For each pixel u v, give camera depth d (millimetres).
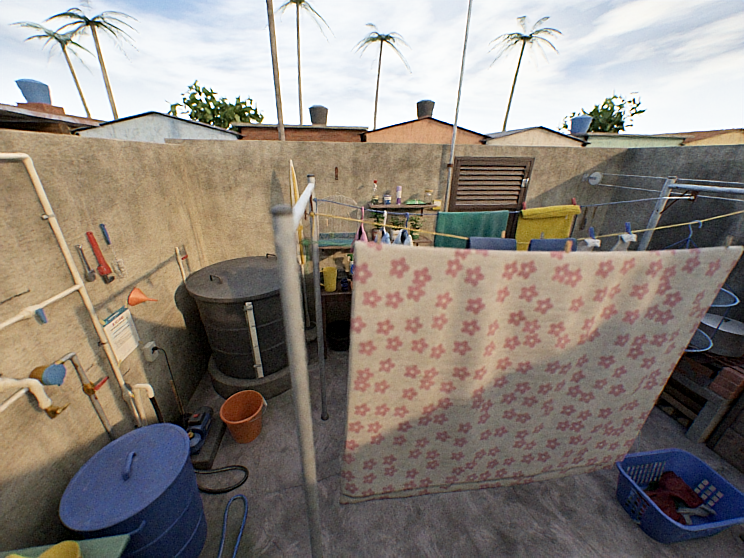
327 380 2680
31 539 1147
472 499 1758
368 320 841
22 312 1116
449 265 807
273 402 2433
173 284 2254
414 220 2929
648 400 1197
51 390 1251
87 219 1472
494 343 958
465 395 1008
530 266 852
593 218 3317
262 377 2437
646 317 1001
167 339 2144
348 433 1025
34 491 1165
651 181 2832
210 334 2290
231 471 1896
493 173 2963
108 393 1565
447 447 1130
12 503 1085
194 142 2490
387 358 914
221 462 1951
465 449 1135
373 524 1632
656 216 1954
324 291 2684
